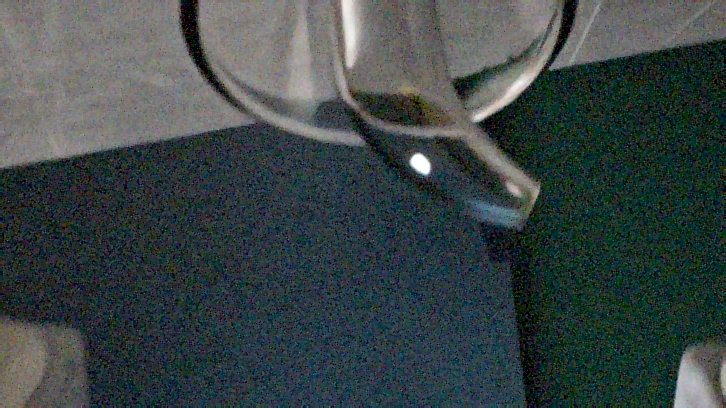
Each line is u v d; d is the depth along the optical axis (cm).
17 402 8.9
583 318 125.4
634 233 129.4
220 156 170.0
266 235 182.2
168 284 188.6
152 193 174.2
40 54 29.1
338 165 172.9
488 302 197.4
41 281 186.0
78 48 29.0
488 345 205.6
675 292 125.3
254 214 178.8
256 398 211.7
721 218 128.8
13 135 30.8
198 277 187.9
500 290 195.4
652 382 120.8
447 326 201.1
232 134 167.2
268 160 171.2
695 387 9.6
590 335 124.3
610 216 130.9
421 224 183.0
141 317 193.8
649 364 121.8
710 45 140.1
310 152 170.7
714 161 132.4
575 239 130.2
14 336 9.4
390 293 194.0
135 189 173.4
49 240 179.7
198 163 170.7
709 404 9.3
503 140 141.0
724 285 124.9
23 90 29.8
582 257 128.9
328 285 191.5
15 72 29.4
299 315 196.3
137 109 30.5
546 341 125.7
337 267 188.6
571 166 134.8
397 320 199.0
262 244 183.6
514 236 134.5
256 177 173.4
